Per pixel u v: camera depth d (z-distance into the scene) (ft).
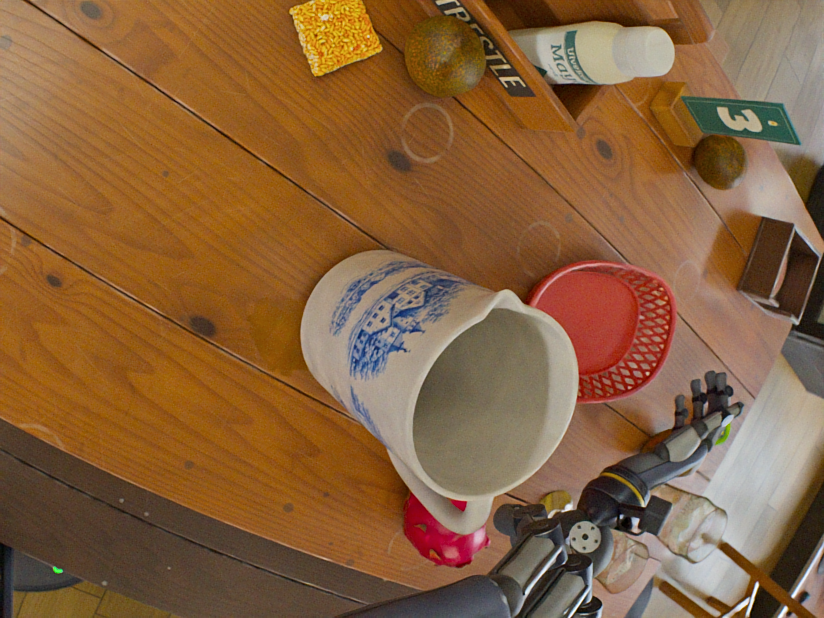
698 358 3.111
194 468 2.016
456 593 0.580
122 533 2.934
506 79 2.053
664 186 2.706
